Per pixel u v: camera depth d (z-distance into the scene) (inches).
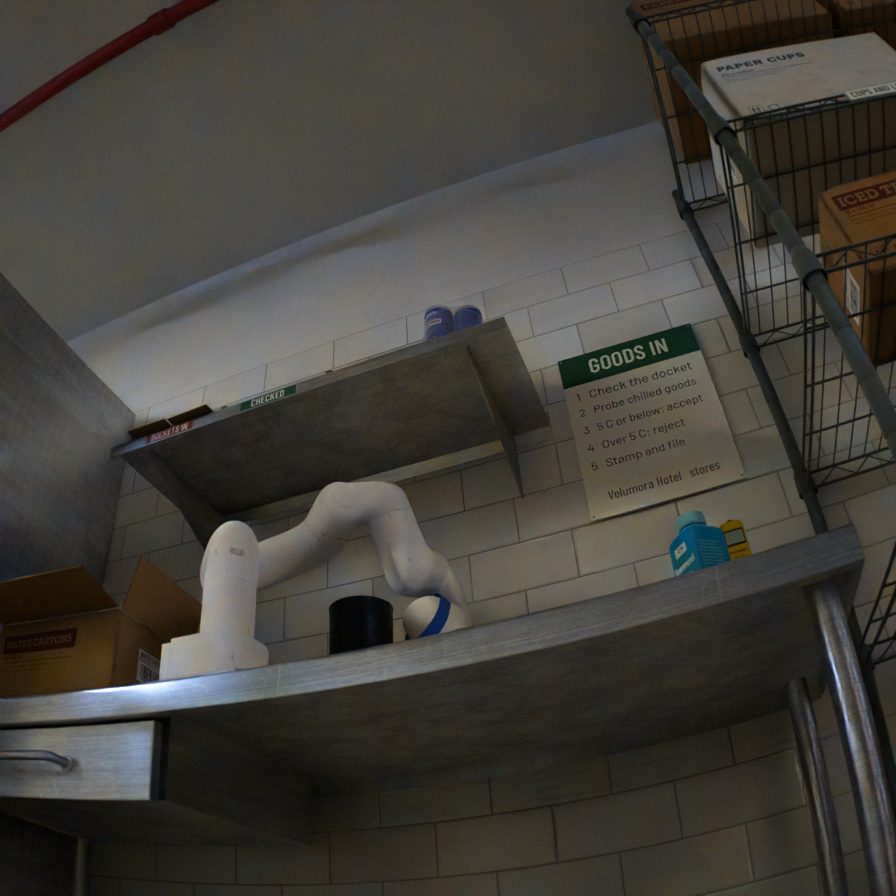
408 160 83.59
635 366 61.39
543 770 45.90
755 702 42.13
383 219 87.34
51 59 68.21
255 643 40.20
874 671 40.74
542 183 80.57
